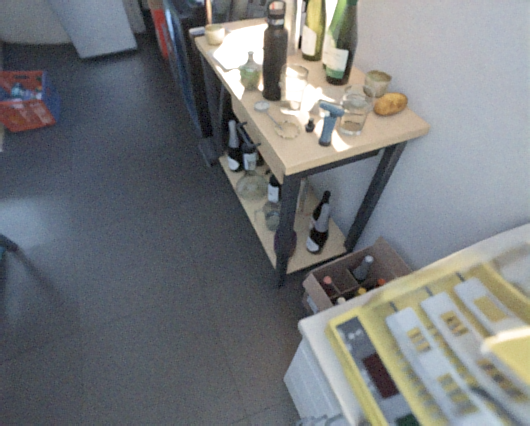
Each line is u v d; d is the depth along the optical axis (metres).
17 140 2.256
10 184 1.959
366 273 1.273
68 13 2.739
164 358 1.286
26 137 2.280
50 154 2.144
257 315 1.399
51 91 2.474
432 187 0.910
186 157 2.088
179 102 2.517
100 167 2.041
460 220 0.846
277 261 1.276
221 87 1.743
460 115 0.739
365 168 1.204
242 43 1.155
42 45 3.294
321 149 0.770
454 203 0.848
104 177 1.979
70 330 1.358
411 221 1.051
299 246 1.443
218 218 1.754
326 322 0.519
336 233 1.487
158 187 1.915
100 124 2.353
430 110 0.820
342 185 1.413
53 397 1.201
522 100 0.625
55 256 1.608
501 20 0.633
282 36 0.749
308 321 0.521
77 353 1.295
